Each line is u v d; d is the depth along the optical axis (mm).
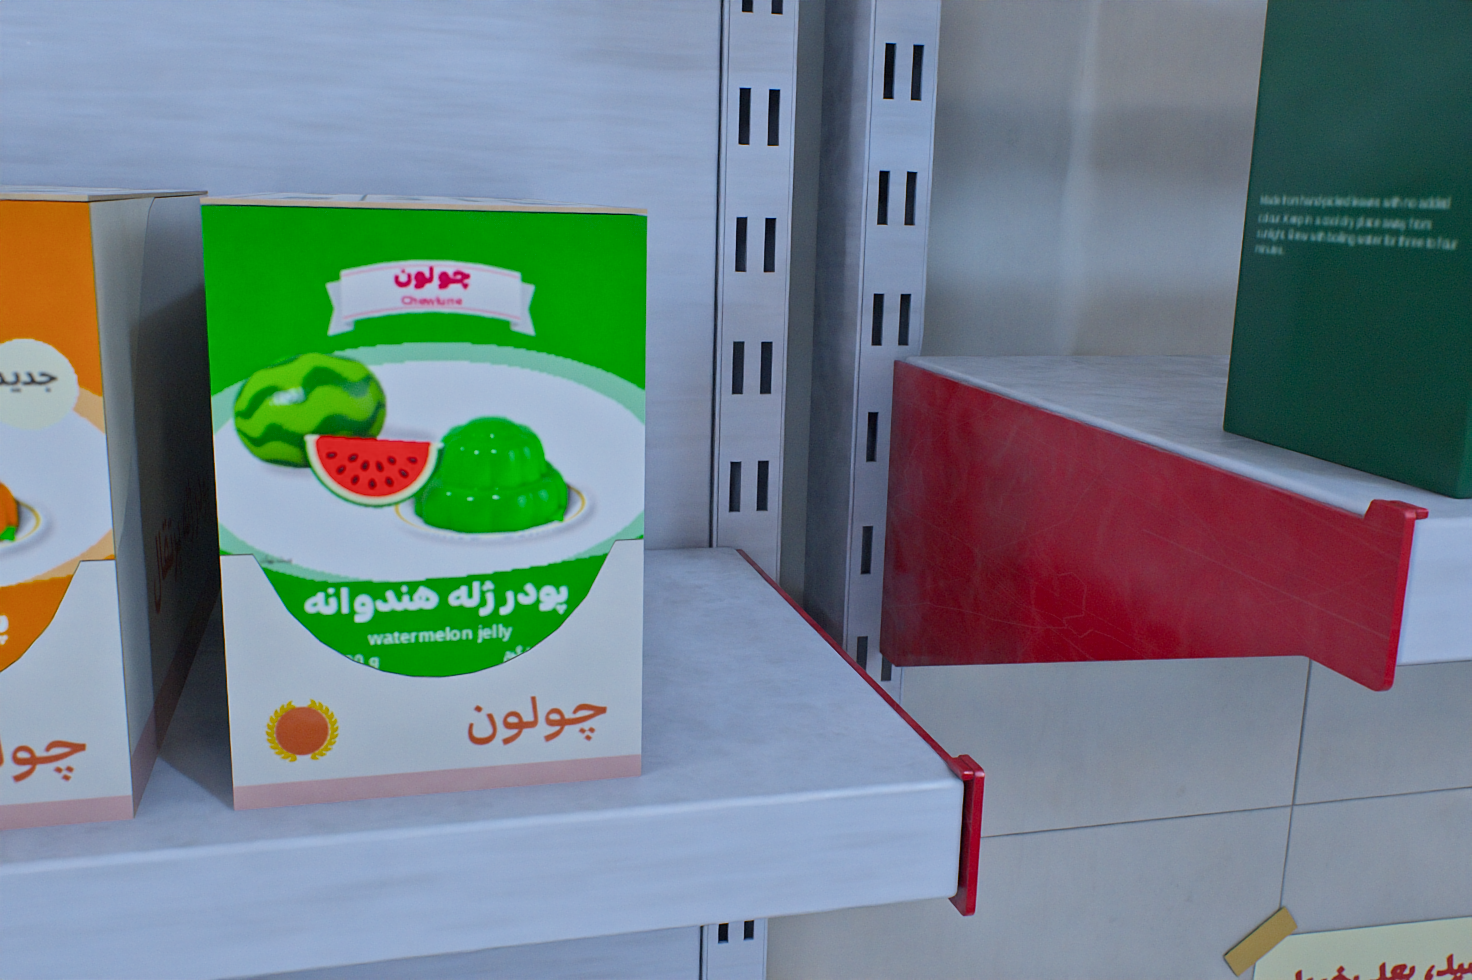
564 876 325
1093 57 634
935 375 533
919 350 578
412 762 329
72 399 292
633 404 324
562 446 322
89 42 475
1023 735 702
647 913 333
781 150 544
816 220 616
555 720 336
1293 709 743
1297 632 326
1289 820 760
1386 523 296
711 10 528
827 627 618
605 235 314
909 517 564
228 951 308
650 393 554
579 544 328
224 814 318
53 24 471
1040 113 633
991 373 524
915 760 359
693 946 613
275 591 312
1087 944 742
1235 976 773
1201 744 732
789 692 406
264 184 500
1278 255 376
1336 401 354
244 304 297
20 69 472
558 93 519
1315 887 774
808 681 416
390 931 317
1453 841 794
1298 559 325
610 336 319
